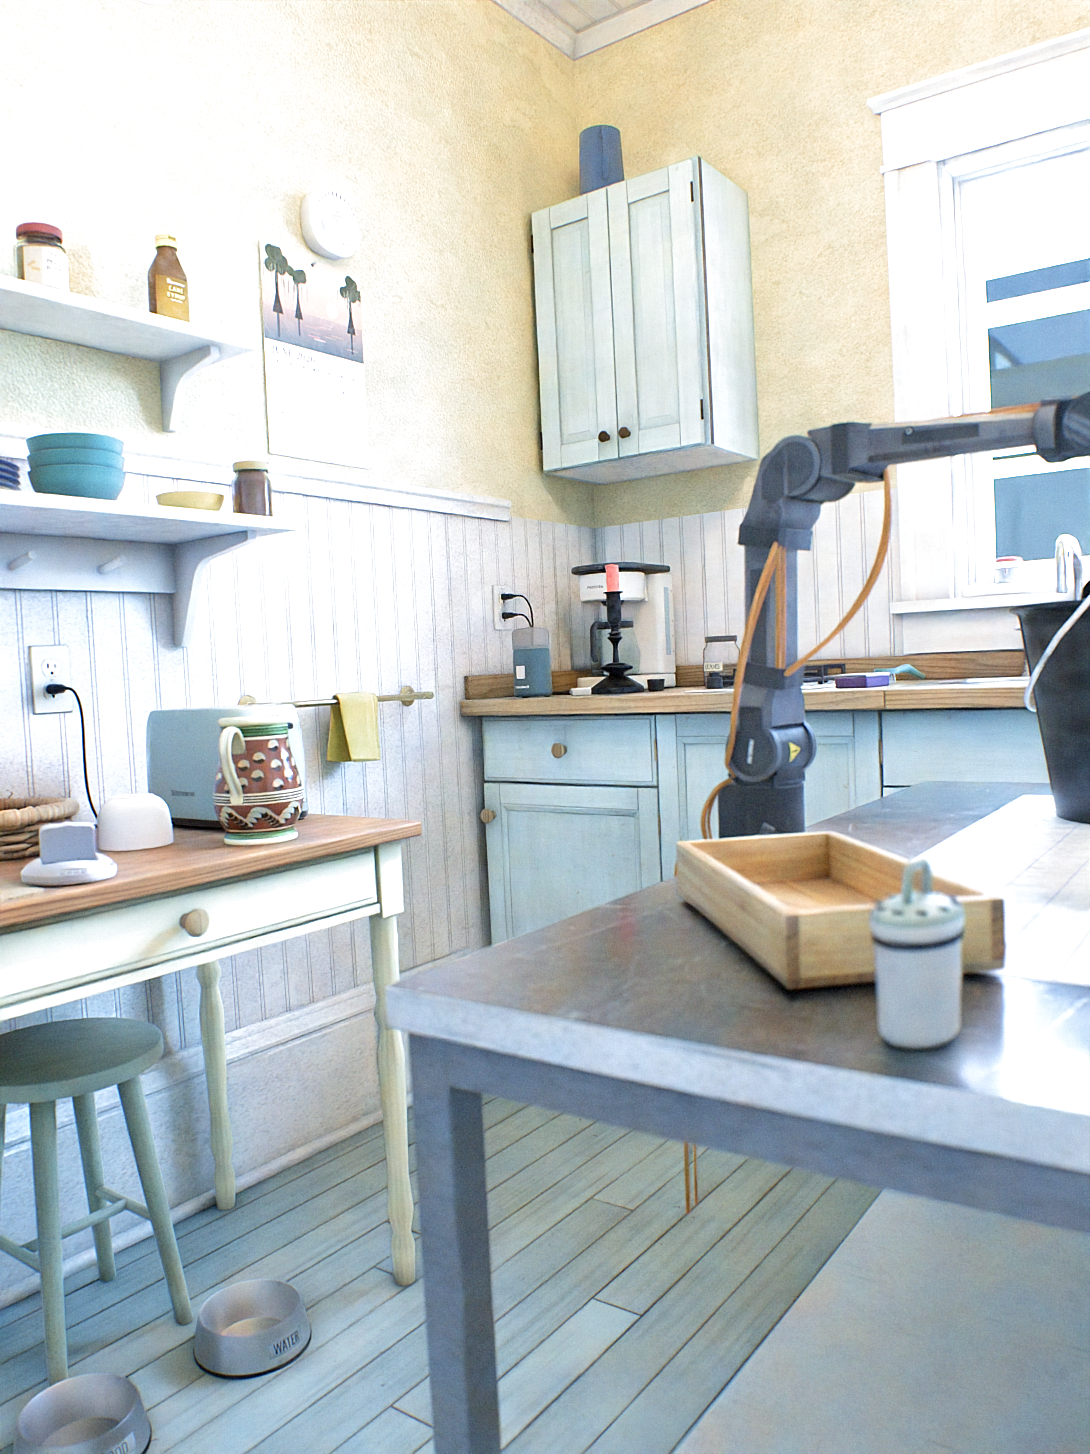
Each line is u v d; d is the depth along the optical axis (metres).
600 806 2.474
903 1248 1.331
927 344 2.531
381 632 2.433
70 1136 1.793
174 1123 1.959
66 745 1.820
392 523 2.463
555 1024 0.668
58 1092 1.447
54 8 1.788
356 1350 1.543
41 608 1.784
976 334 2.562
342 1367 1.504
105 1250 1.733
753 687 1.098
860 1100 0.555
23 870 1.272
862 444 1.006
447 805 2.612
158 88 1.958
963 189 2.551
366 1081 2.356
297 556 2.235
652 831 2.397
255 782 1.498
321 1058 2.251
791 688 1.109
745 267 2.764
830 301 2.677
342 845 1.556
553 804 2.553
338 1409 1.414
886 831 1.308
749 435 2.771
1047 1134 0.501
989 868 1.051
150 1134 1.603
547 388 2.843
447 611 2.615
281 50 2.194
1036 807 1.434
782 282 2.748
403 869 2.487
